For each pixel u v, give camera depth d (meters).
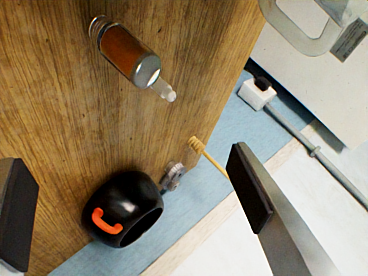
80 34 0.122
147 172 0.350
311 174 0.660
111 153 0.240
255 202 0.072
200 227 0.470
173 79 0.219
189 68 0.223
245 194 0.078
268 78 0.789
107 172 0.263
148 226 0.356
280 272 0.068
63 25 0.112
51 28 0.109
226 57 0.256
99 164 0.238
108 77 0.161
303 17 0.548
